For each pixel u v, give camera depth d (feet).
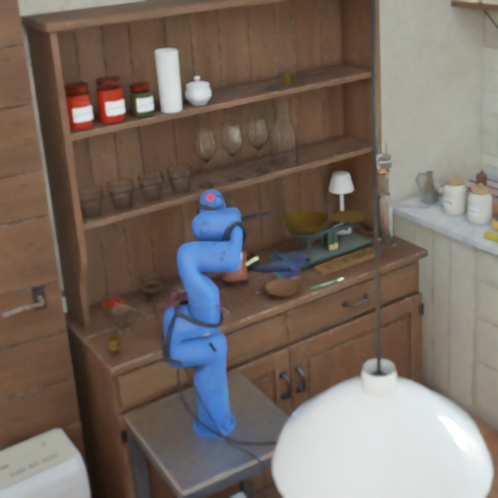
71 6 8.686
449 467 3.426
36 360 8.514
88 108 8.326
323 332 9.919
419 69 11.798
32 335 8.426
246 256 10.207
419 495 3.322
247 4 8.949
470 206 11.057
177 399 8.546
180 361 7.654
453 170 12.691
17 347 8.379
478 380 11.333
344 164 11.312
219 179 9.684
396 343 10.691
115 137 9.254
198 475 7.407
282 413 8.228
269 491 9.947
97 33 8.864
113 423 8.663
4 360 8.345
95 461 9.557
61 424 8.832
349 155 10.427
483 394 11.310
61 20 7.877
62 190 8.597
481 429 11.549
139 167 9.510
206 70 9.736
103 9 8.526
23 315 8.328
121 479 8.858
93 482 9.828
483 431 11.505
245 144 10.293
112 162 9.301
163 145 9.627
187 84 9.120
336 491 3.368
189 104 9.188
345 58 10.822
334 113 11.010
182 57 9.516
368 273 10.005
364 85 10.619
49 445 8.530
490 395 11.199
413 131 12.005
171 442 7.875
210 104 9.140
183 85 9.605
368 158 10.875
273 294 9.407
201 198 8.710
